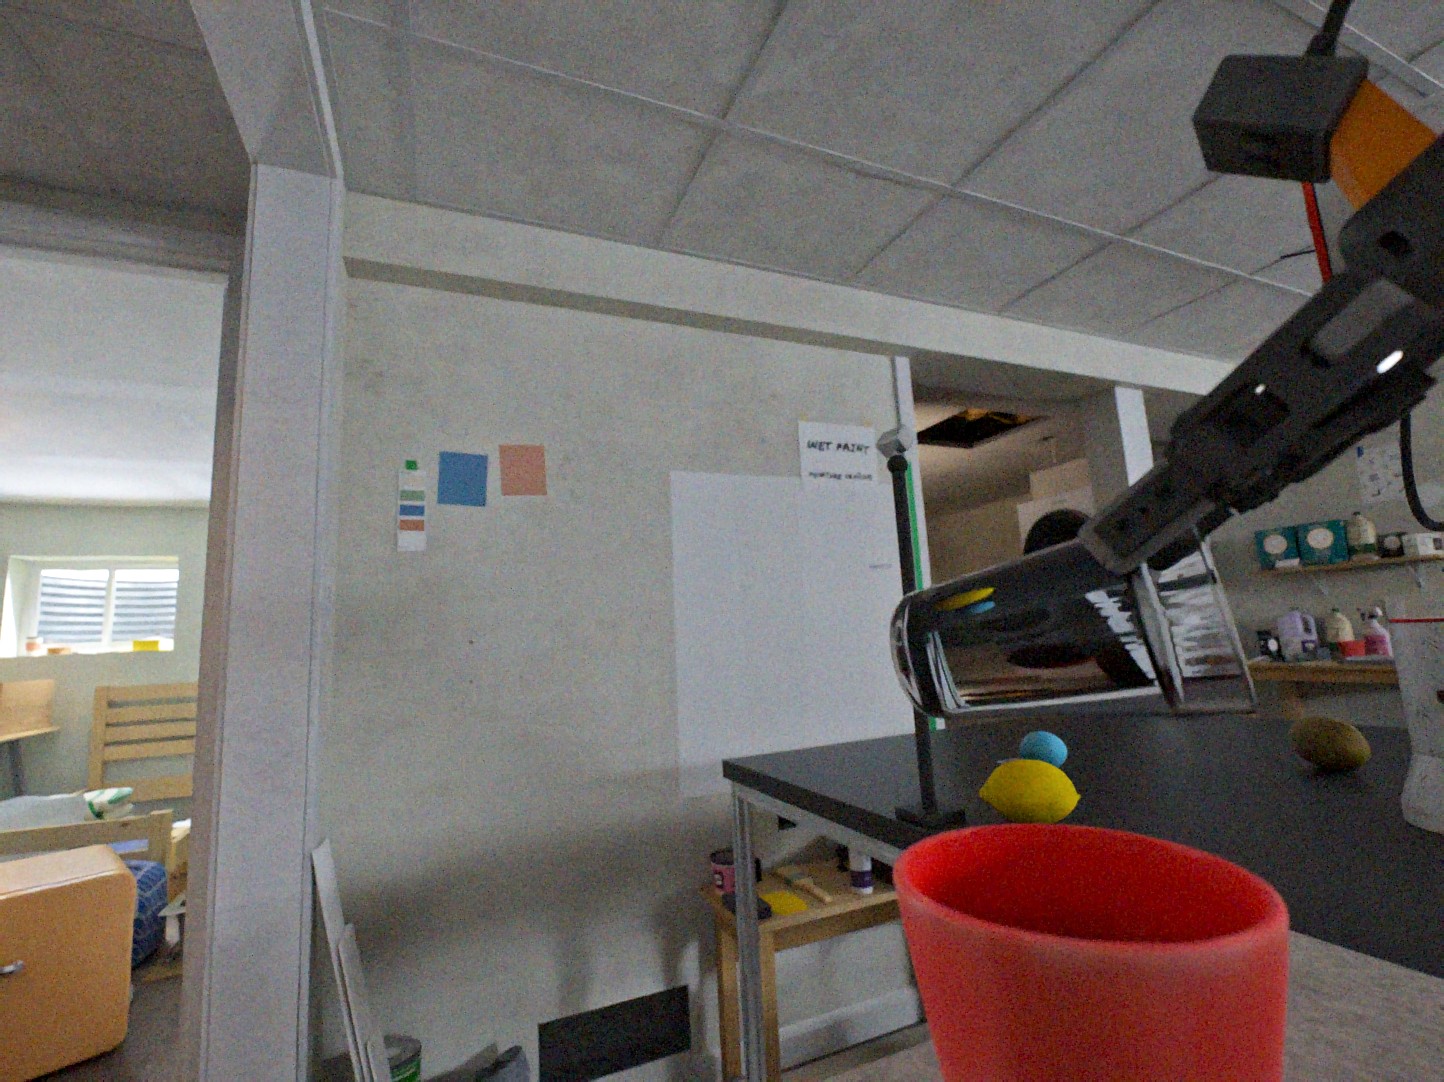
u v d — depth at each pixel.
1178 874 0.223
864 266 1.908
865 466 2.043
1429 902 0.494
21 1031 1.689
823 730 1.844
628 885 1.571
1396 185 0.195
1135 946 0.159
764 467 1.902
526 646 1.565
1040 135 1.423
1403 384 0.195
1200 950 0.157
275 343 1.197
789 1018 1.675
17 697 3.732
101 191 1.432
